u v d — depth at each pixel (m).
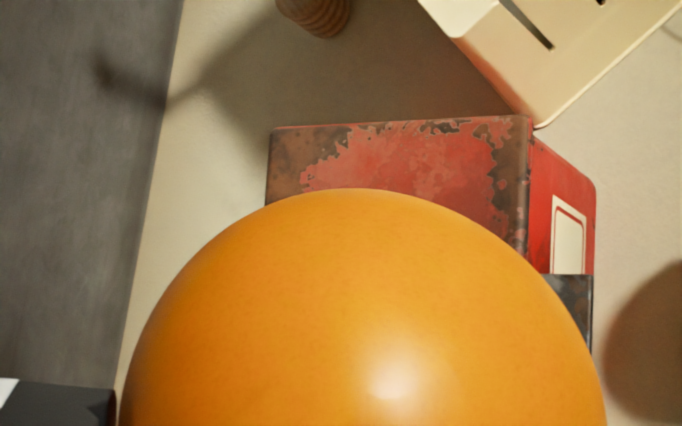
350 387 0.111
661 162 0.452
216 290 0.120
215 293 0.120
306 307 0.114
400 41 0.503
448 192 0.393
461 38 0.400
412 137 0.402
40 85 0.475
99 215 0.511
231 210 0.522
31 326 0.481
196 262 0.127
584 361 0.126
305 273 0.117
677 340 0.438
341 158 0.411
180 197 0.533
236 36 0.536
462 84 0.489
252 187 0.519
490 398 0.114
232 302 0.118
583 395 0.123
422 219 0.125
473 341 0.115
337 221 0.122
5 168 0.462
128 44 0.518
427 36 0.499
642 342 0.443
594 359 0.449
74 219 0.498
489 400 0.114
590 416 0.123
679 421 0.433
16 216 0.469
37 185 0.478
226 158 0.527
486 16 0.398
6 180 0.463
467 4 0.400
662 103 0.455
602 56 0.457
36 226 0.479
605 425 0.128
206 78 0.538
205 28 0.543
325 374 0.111
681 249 0.443
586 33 0.440
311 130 0.418
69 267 0.498
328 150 0.414
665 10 0.456
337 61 0.513
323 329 0.113
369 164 0.406
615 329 0.448
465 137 0.394
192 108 0.539
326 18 0.503
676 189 0.448
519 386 0.116
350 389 0.111
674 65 0.456
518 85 0.441
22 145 0.469
